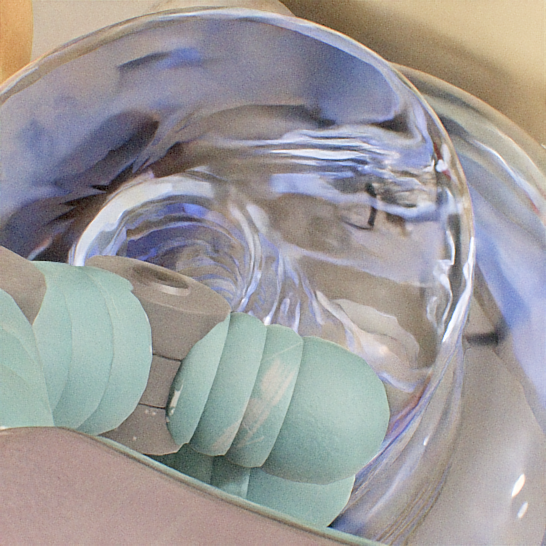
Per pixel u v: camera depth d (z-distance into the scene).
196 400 0.115
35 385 0.085
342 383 0.117
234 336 0.116
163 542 0.060
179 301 0.115
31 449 0.064
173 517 0.061
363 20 0.298
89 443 0.066
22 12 0.305
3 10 0.298
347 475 0.120
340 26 0.307
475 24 0.278
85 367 0.107
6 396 0.078
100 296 0.109
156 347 0.114
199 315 0.114
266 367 0.116
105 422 0.112
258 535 0.061
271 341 0.117
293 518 0.065
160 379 0.114
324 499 0.133
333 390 0.116
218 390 0.115
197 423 0.116
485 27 0.277
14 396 0.079
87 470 0.063
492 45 0.277
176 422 0.116
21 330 0.093
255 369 0.115
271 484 0.131
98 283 0.111
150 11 0.291
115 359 0.109
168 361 0.114
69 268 0.111
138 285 0.115
